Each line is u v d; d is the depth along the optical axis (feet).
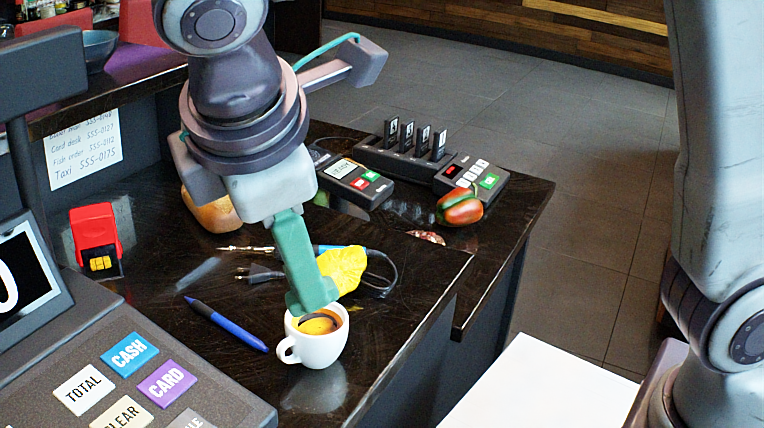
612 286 7.705
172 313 2.276
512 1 17.913
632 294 7.559
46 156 2.733
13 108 1.614
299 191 1.070
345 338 2.032
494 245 3.730
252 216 1.063
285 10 16.396
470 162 4.492
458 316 3.102
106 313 1.891
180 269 2.535
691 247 1.051
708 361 1.101
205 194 1.102
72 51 1.753
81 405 1.579
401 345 2.210
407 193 4.271
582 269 8.035
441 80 15.264
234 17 0.769
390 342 2.222
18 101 1.624
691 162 1.001
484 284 3.362
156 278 2.465
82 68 1.810
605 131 12.878
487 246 3.715
